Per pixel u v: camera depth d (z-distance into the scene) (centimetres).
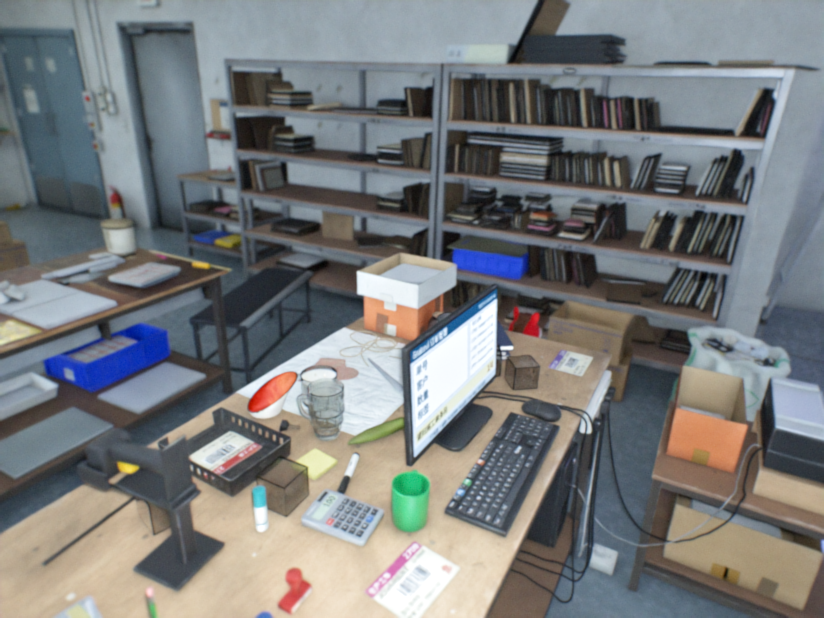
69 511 118.4
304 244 449.5
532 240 357.0
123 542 111.0
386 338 197.5
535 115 350.9
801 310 475.3
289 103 423.6
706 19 344.0
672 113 367.8
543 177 354.4
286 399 160.2
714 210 303.2
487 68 336.1
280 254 528.9
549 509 196.2
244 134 452.7
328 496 121.3
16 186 740.8
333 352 188.2
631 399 334.0
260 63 413.3
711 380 218.9
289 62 401.1
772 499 180.1
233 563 106.8
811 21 322.1
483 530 116.0
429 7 420.9
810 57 327.1
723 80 349.5
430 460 136.6
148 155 633.1
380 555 109.3
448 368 138.6
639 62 367.5
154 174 640.4
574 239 348.6
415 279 197.1
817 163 440.3
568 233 349.5
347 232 457.1
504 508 119.3
